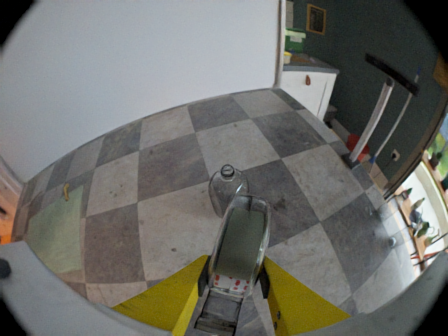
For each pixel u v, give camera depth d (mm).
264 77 687
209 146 499
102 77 449
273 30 494
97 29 288
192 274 68
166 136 553
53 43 207
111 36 341
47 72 278
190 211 374
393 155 879
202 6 367
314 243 294
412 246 622
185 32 440
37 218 363
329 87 914
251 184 404
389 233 250
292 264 276
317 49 1165
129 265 295
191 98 680
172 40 451
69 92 411
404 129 689
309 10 780
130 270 287
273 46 561
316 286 235
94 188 441
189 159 474
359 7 440
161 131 575
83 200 414
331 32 979
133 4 275
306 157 442
